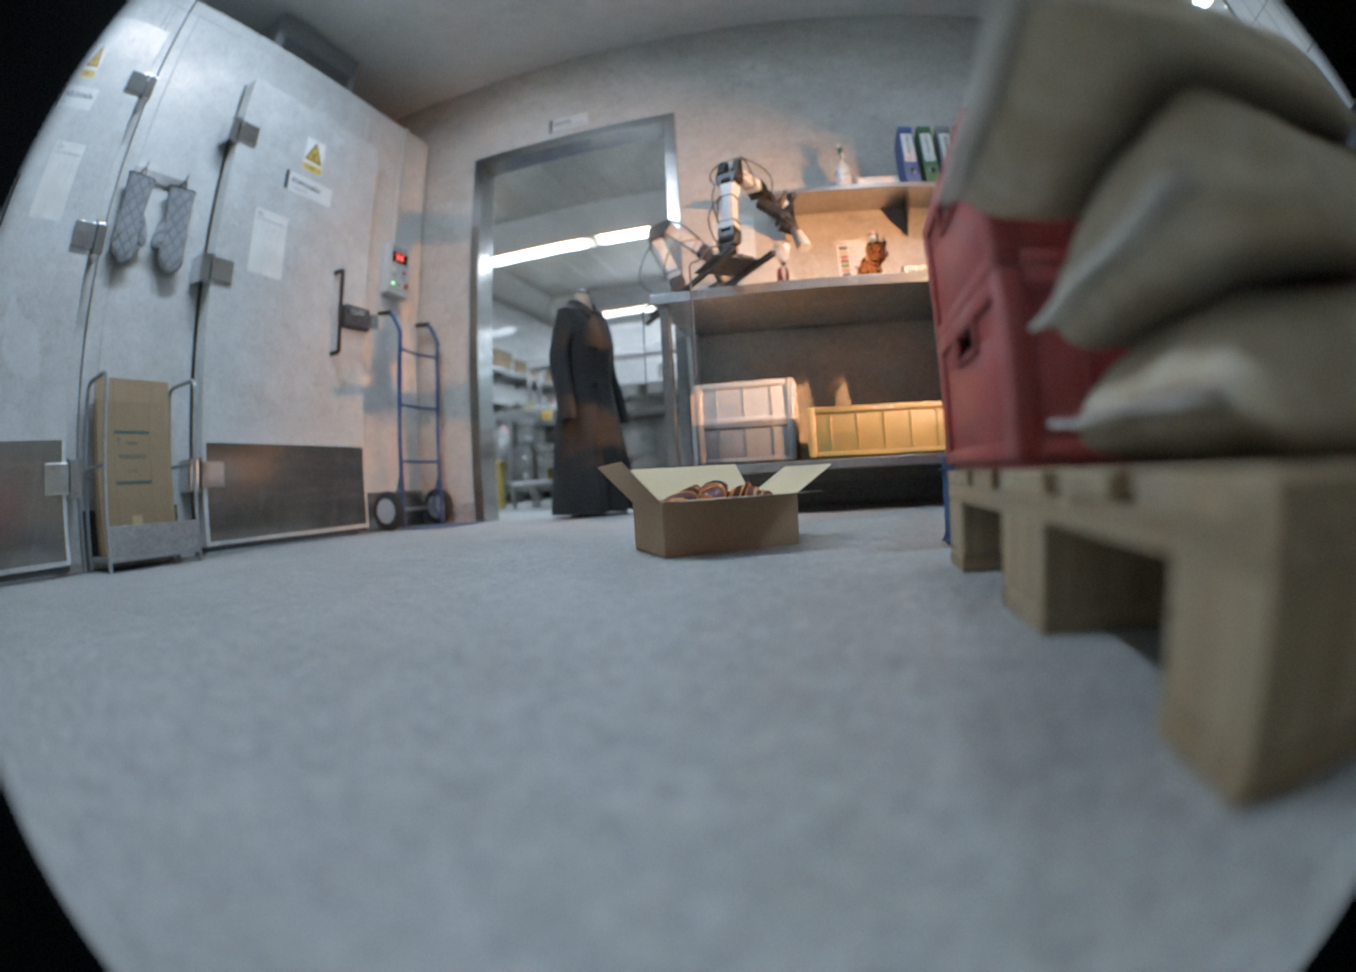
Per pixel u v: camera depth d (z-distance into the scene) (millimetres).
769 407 2509
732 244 2159
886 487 2914
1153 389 325
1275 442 226
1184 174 215
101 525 1306
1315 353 203
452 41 2728
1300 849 120
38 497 1016
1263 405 223
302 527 2353
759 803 276
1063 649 448
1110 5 208
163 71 1240
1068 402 547
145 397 1543
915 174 2545
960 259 715
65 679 346
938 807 250
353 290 2675
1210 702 210
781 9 2770
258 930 145
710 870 222
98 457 1310
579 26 2820
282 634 641
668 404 2441
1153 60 231
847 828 245
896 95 2787
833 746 334
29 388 947
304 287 2332
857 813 257
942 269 841
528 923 185
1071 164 370
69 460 1164
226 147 1778
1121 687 345
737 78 2954
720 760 329
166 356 1671
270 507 2167
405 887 198
